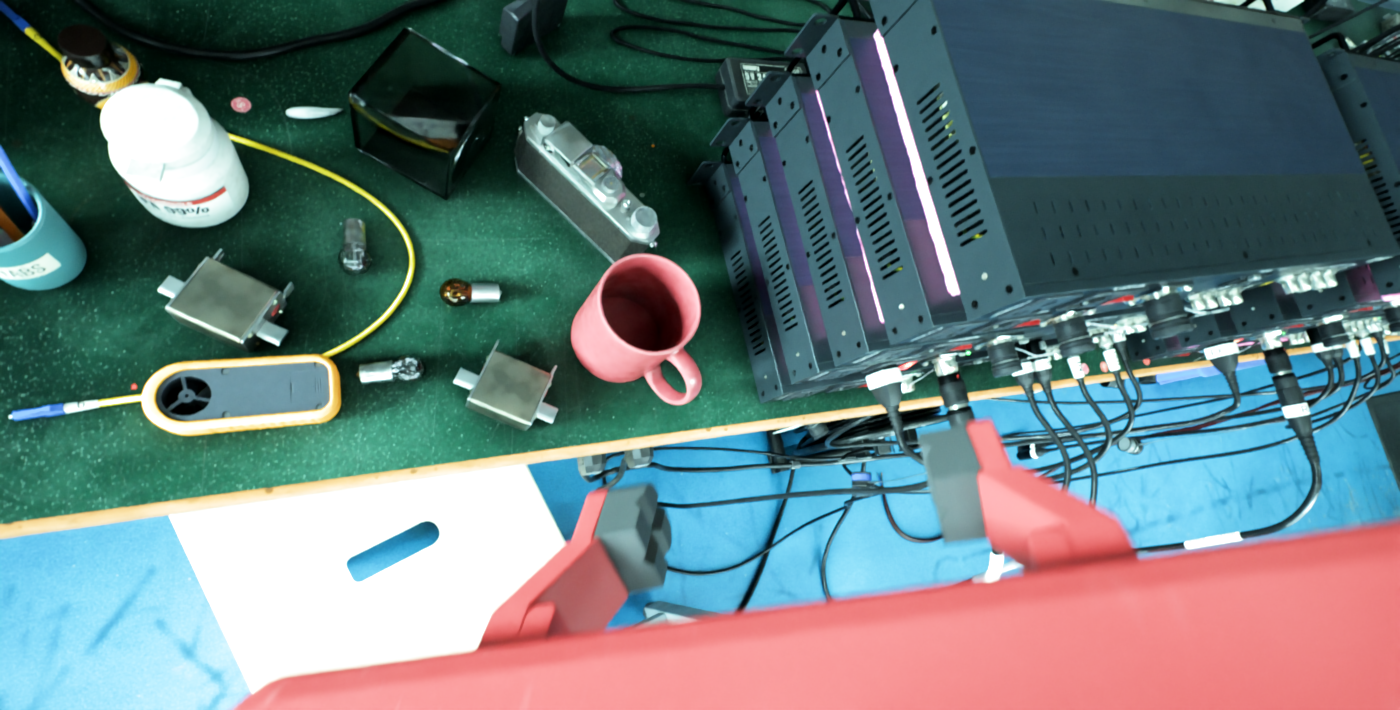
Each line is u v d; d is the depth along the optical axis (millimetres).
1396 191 611
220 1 546
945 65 406
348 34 574
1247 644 78
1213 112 505
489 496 767
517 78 631
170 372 449
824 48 488
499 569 751
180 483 455
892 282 460
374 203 549
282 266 513
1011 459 1669
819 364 547
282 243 517
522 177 606
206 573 651
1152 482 1842
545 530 780
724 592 1302
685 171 677
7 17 486
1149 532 1788
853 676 89
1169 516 1834
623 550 144
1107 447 707
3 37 482
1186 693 76
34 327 447
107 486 440
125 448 448
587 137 644
